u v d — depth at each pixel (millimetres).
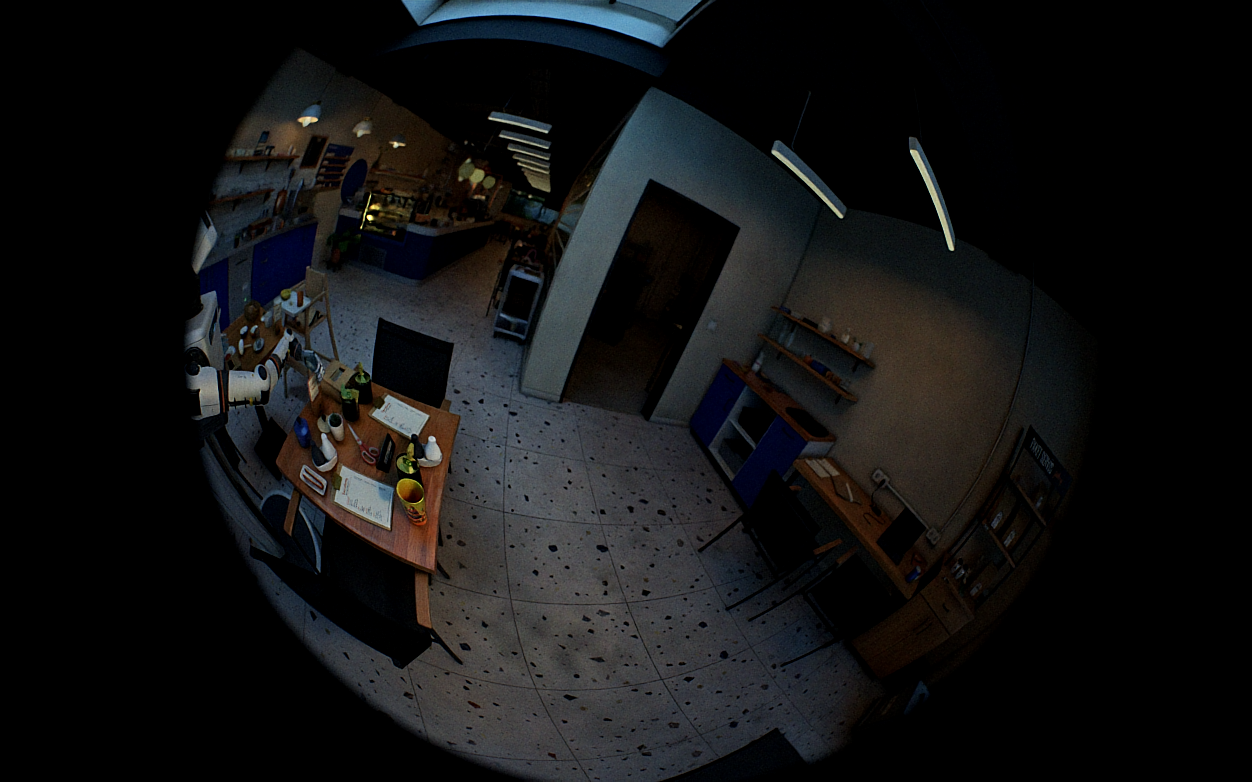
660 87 1848
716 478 2551
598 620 909
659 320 7500
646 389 3786
